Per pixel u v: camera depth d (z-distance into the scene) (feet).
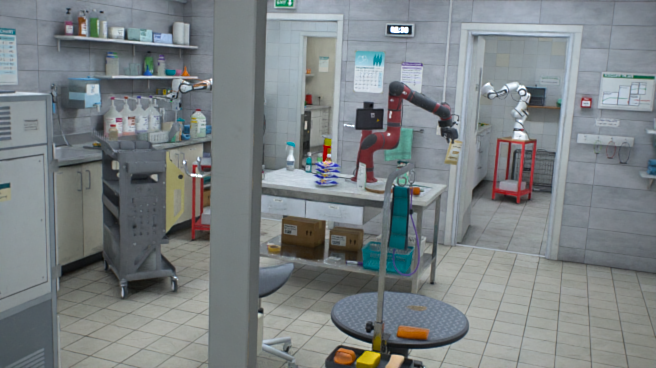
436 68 20.377
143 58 21.381
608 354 13.253
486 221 24.725
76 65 18.566
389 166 21.379
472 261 19.361
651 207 18.807
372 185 16.242
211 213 4.148
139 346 12.594
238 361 4.241
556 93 32.478
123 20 20.258
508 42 32.920
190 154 21.005
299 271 17.645
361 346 13.068
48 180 9.687
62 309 14.244
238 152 4.016
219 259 4.178
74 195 16.230
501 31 19.539
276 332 13.554
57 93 17.997
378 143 16.039
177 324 13.726
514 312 15.351
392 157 20.978
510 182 28.918
